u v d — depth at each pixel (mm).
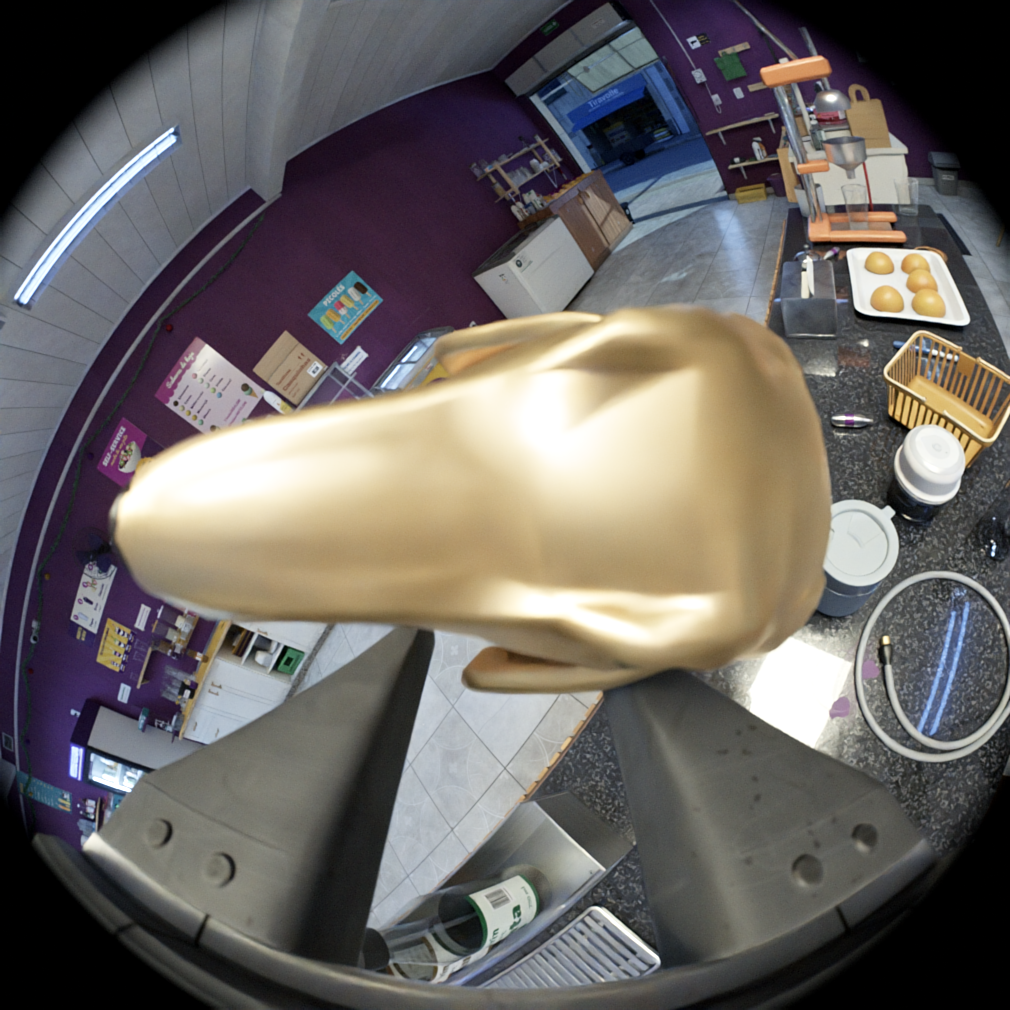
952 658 139
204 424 2167
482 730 1444
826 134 608
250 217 1830
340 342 2691
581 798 321
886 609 217
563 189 3172
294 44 526
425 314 3085
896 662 186
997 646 100
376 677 60
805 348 423
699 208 2973
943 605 167
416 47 1257
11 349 543
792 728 231
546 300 3076
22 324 546
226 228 1756
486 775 1290
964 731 95
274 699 2519
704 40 1052
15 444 863
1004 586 112
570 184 3193
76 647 1570
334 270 2449
